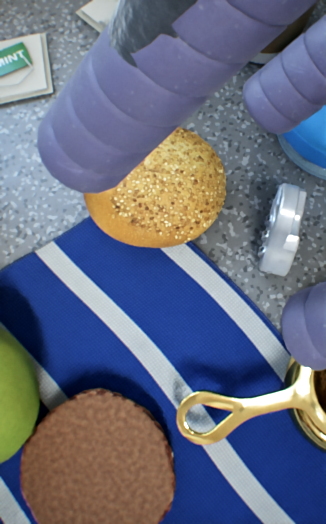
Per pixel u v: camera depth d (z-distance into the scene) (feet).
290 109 0.311
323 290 0.254
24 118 0.943
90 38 1.029
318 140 0.854
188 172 0.808
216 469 0.761
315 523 0.748
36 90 0.952
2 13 1.031
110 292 0.842
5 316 0.805
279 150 0.983
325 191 0.963
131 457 0.701
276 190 0.951
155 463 0.703
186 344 0.825
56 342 0.801
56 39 1.019
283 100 0.307
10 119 0.939
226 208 0.926
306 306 0.256
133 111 0.169
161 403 0.788
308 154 0.903
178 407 0.722
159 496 0.690
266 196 0.944
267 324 0.853
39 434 0.689
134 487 0.688
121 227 0.796
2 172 0.898
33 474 0.671
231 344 0.834
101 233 0.876
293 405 0.724
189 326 0.835
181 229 0.811
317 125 0.842
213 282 0.865
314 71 0.289
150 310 0.838
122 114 0.173
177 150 0.818
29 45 0.983
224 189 0.876
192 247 0.881
